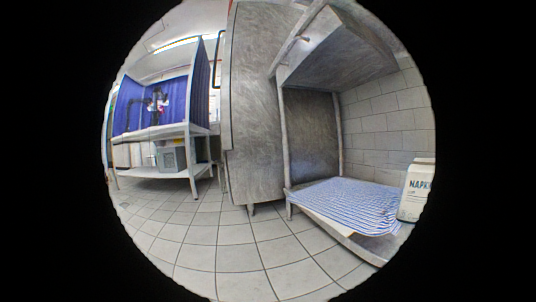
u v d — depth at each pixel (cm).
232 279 28.3
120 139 81.6
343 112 85.5
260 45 78.9
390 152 50.0
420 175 15.4
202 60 128.5
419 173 15.9
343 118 86.4
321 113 90.0
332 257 36.1
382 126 54.5
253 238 58.4
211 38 179.1
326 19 21.1
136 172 107.9
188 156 106.4
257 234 62.1
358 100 69.6
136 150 225.9
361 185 58.6
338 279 21.4
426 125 22.8
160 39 114.1
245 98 77.3
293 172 85.0
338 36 24.2
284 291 22.0
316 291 18.5
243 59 76.4
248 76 77.5
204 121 161.8
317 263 35.0
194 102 118.3
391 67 29.9
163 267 18.0
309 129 87.5
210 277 26.6
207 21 128.1
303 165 86.6
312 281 25.1
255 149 79.1
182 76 183.2
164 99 124.0
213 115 282.9
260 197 79.9
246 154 77.9
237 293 20.1
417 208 12.6
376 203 36.6
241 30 75.1
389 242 14.3
